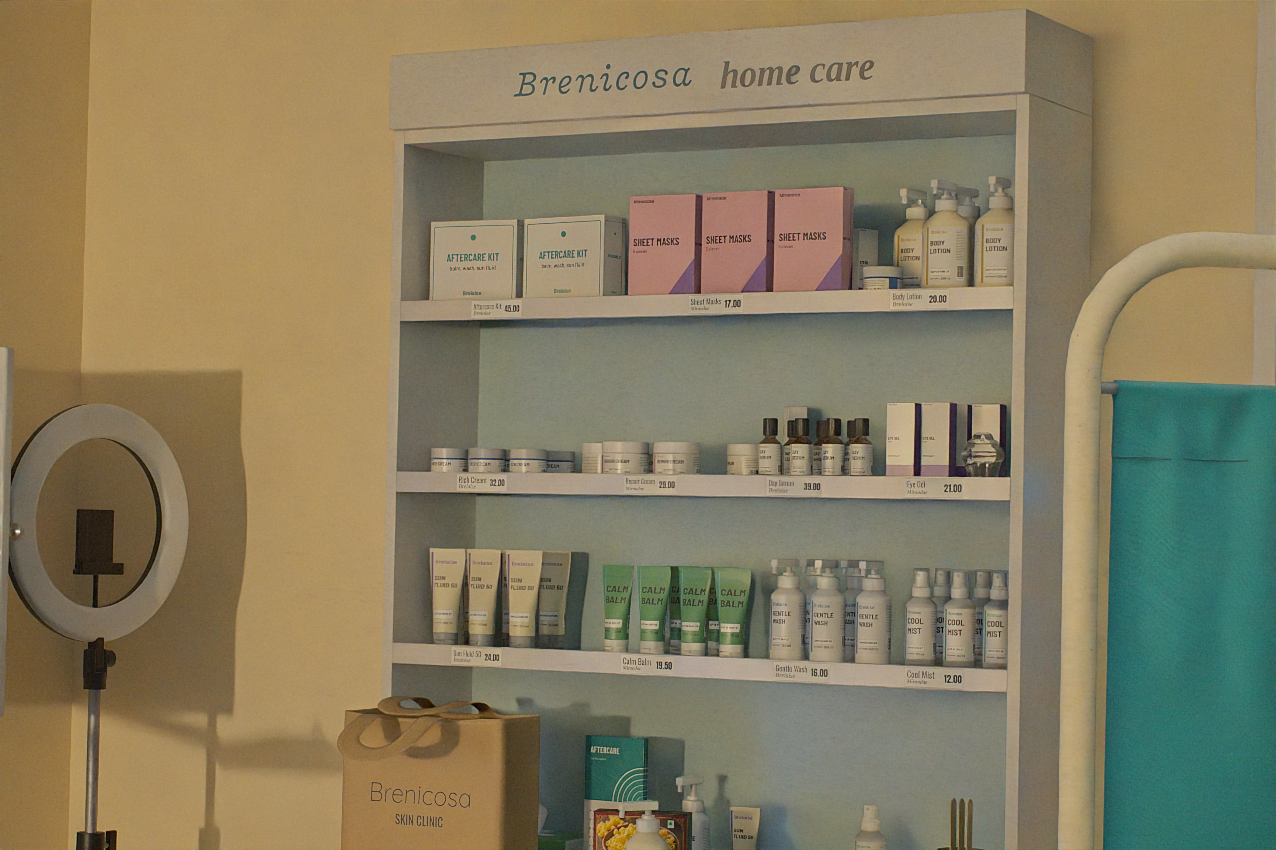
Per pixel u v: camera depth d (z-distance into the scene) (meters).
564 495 4.402
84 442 4.898
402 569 4.305
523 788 4.034
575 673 4.380
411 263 4.325
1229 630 1.917
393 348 4.302
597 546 4.370
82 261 4.910
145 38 4.869
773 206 4.075
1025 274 3.818
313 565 4.657
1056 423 3.909
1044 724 3.872
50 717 4.841
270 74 4.739
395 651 4.278
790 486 3.973
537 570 4.245
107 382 4.879
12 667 4.760
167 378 4.817
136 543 4.834
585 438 4.388
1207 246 1.912
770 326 4.243
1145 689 1.907
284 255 4.710
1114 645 1.905
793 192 4.041
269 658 4.692
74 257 4.893
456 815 4.003
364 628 4.604
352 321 4.639
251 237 4.744
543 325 4.433
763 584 4.231
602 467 4.180
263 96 4.744
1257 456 1.923
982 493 3.835
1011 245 3.893
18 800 4.773
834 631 4.006
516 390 4.452
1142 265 1.899
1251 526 1.921
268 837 4.678
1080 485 1.884
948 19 3.869
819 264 4.017
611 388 4.370
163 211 4.836
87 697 4.872
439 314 4.265
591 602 4.371
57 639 4.856
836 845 4.157
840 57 3.945
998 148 4.079
